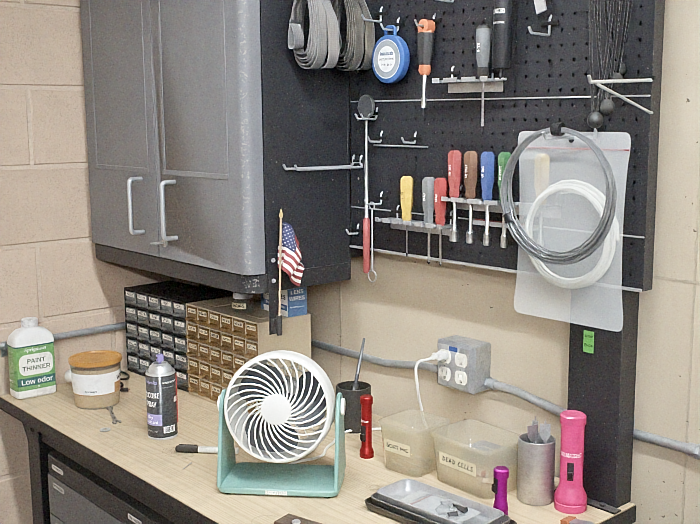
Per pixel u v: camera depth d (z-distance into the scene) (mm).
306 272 2086
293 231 2027
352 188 2138
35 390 2385
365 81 2066
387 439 1870
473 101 1840
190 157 2097
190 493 1777
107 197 2420
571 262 1564
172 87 2122
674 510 1693
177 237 2175
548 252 1599
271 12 1944
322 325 2405
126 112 2295
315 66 1949
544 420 1895
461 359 1959
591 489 1728
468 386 1954
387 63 1958
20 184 2409
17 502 2502
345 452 1986
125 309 2601
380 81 2031
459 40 1850
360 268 2269
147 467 1909
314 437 1825
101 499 2074
